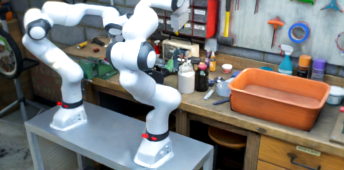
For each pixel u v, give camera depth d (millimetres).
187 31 2389
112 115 2241
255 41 2273
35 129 2135
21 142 3232
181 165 1800
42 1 3243
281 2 2096
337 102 1972
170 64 2361
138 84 1509
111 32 1971
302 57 2093
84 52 2654
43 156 3047
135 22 1457
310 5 2018
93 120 2188
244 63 2393
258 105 1819
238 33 2314
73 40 3226
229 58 2437
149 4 1701
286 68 2157
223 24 2345
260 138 1876
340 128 1744
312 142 1694
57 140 2049
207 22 2260
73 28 3166
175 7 1688
